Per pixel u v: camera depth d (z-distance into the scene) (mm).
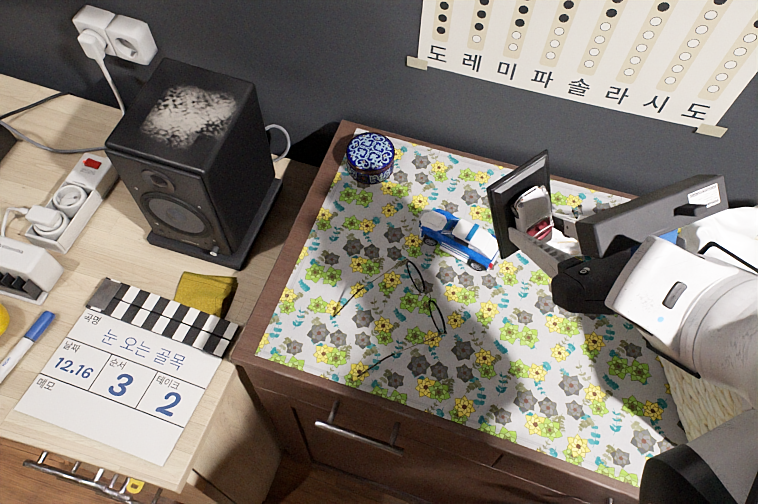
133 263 1087
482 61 911
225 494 1218
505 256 752
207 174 874
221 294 1050
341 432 923
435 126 1061
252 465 1346
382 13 899
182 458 933
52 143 1206
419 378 871
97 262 1086
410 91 1010
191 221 987
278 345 891
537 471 906
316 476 1628
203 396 977
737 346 447
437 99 1006
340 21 936
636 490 811
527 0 809
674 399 849
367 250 969
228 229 1002
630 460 827
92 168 1134
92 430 947
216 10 1003
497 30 859
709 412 779
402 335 902
